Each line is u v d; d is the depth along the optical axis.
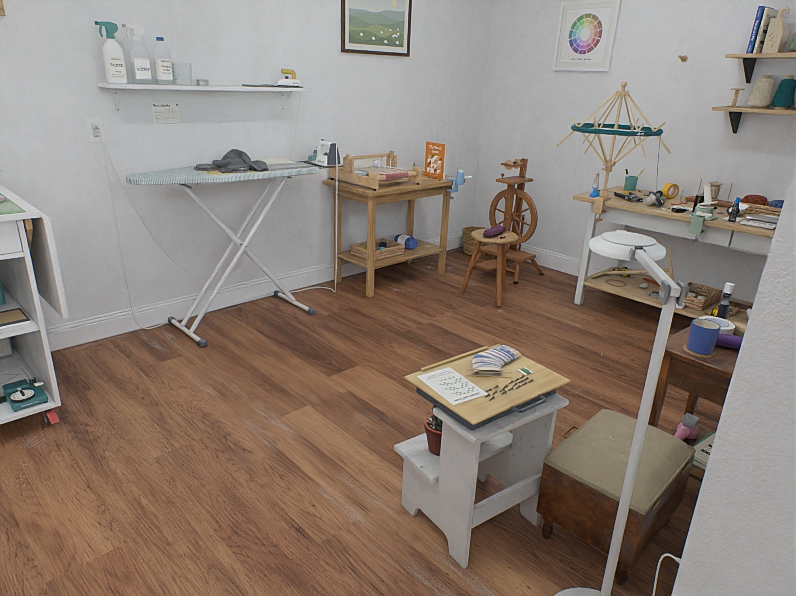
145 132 3.042
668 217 3.299
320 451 2.327
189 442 2.353
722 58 3.489
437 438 1.880
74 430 2.405
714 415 2.704
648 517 1.679
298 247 3.933
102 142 2.846
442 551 1.871
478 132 4.867
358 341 3.276
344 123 3.893
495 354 1.916
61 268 2.961
